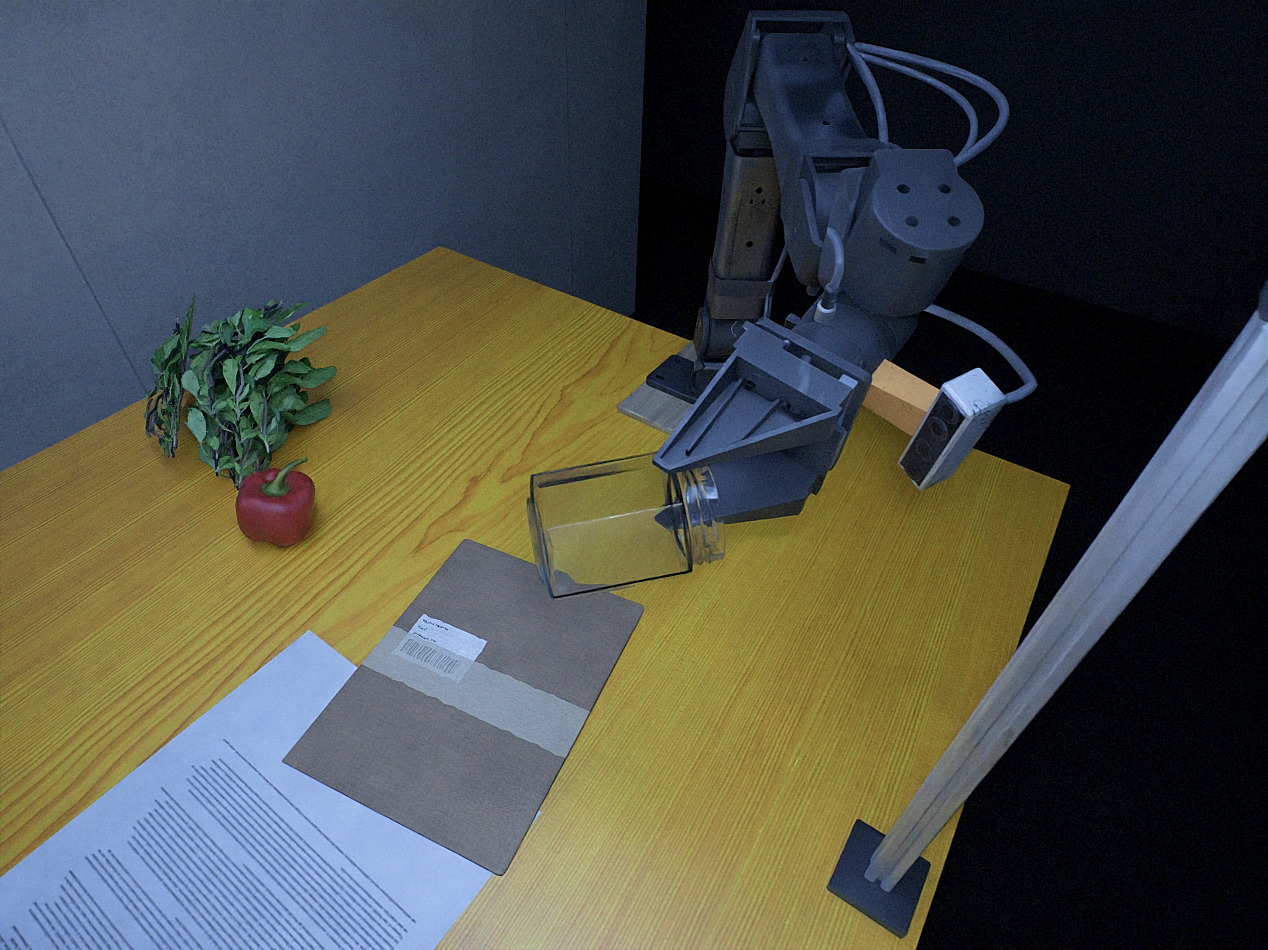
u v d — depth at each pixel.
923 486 0.460
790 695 0.675
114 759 0.617
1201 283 2.538
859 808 0.602
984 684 0.688
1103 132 2.450
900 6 2.564
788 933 0.535
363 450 0.907
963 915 1.250
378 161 1.461
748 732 0.648
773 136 0.573
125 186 1.098
